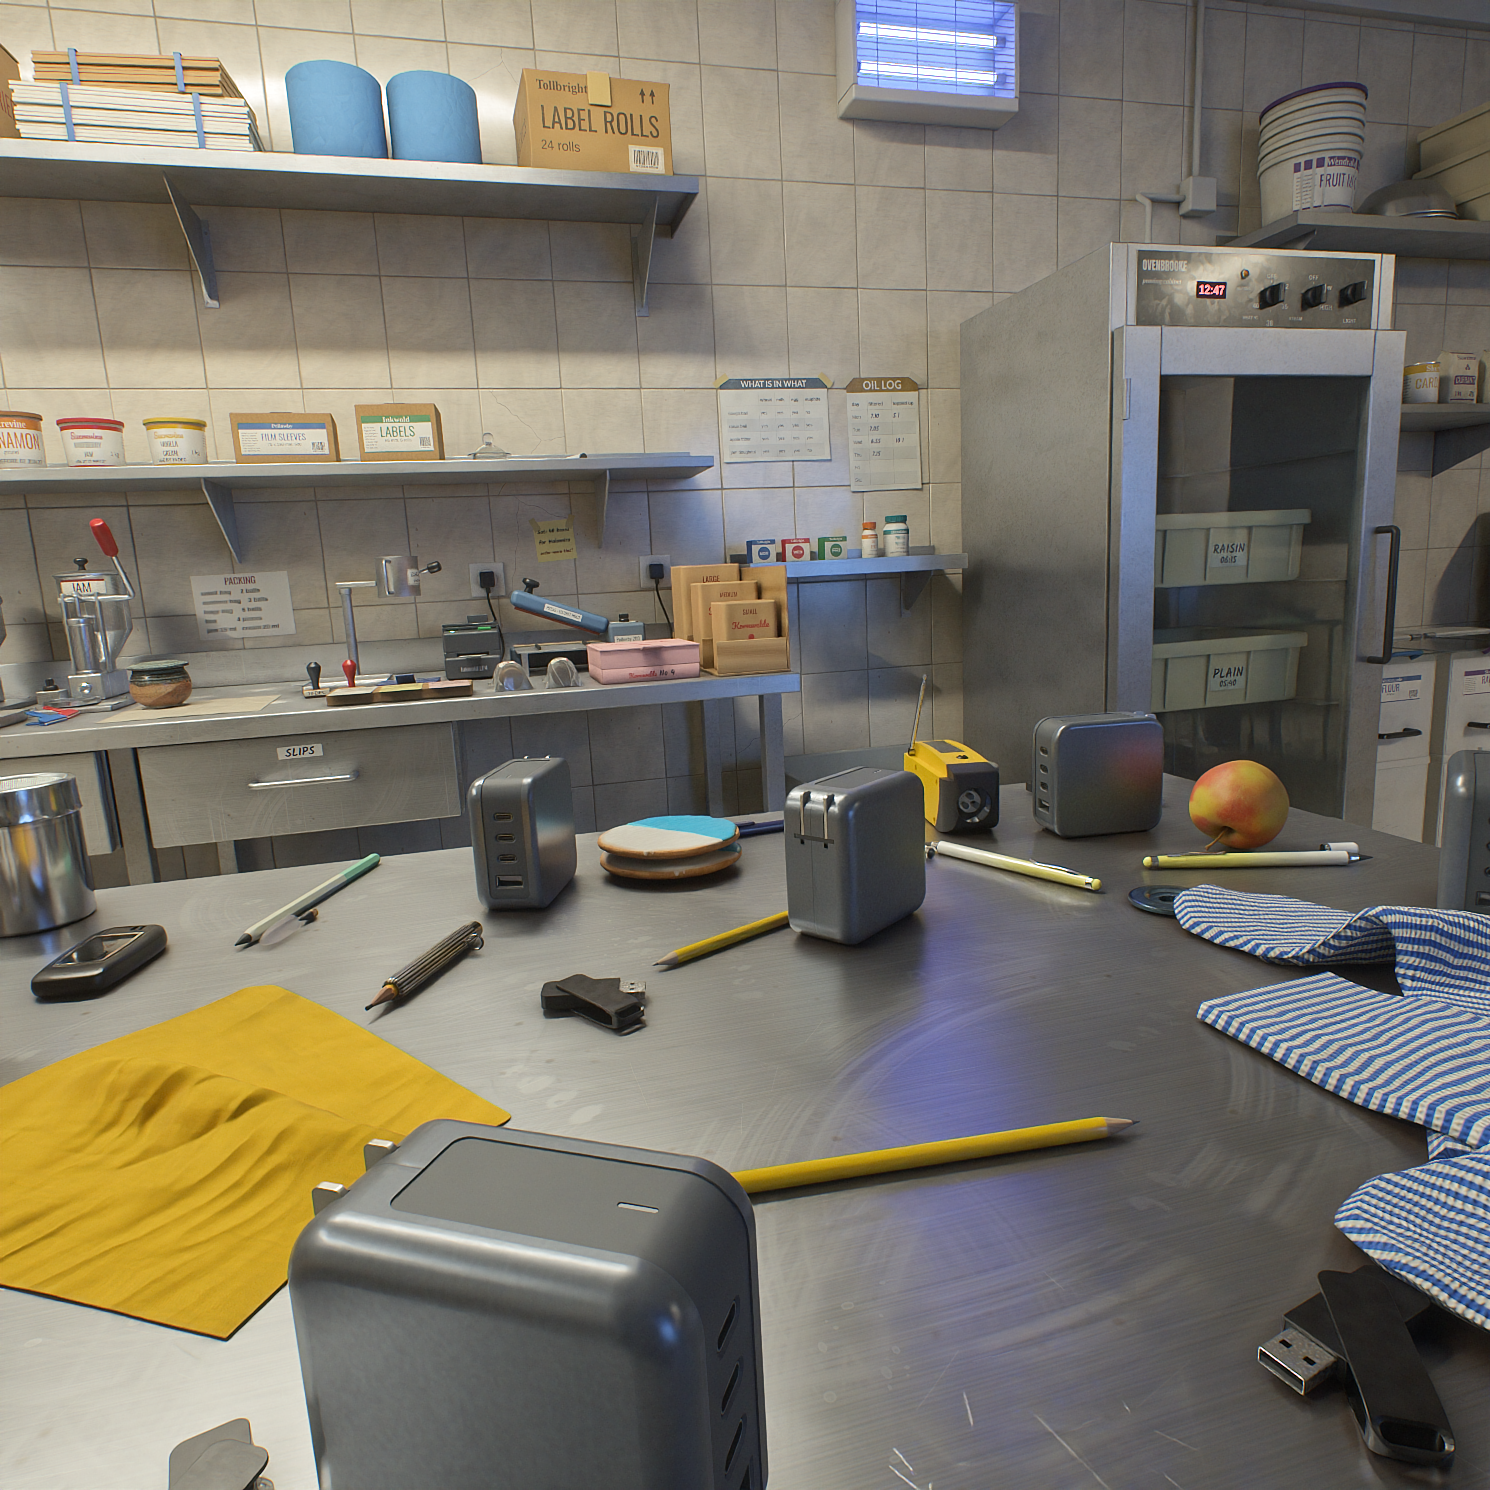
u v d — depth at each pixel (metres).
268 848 2.411
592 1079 0.404
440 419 2.259
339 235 2.238
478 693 1.880
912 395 2.661
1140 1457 0.223
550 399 2.418
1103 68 2.658
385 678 2.217
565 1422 0.170
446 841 2.524
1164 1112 0.360
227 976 0.534
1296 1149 0.334
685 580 2.227
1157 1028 0.423
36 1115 0.393
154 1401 0.252
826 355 2.583
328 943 0.576
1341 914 0.520
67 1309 0.287
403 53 2.214
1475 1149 0.316
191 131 1.897
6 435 1.963
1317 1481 0.215
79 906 0.640
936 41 2.422
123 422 2.185
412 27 2.210
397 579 2.148
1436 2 2.849
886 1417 0.237
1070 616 2.258
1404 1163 0.323
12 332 2.104
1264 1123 0.350
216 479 2.058
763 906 0.603
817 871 0.525
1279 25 2.775
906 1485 0.219
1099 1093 0.374
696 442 2.529
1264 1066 0.388
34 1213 0.331
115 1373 0.262
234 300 2.204
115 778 1.705
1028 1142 0.337
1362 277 2.166
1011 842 0.712
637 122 2.119
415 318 2.308
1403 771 2.628
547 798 0.623
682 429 2.514
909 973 0.493
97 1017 0.489
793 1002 0.467
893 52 2.492
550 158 2.077
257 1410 0.248
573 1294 0.167
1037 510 2.348
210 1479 0.217
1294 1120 0.351
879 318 2.604
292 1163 0.343
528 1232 0.180
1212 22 2.720
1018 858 0.674
